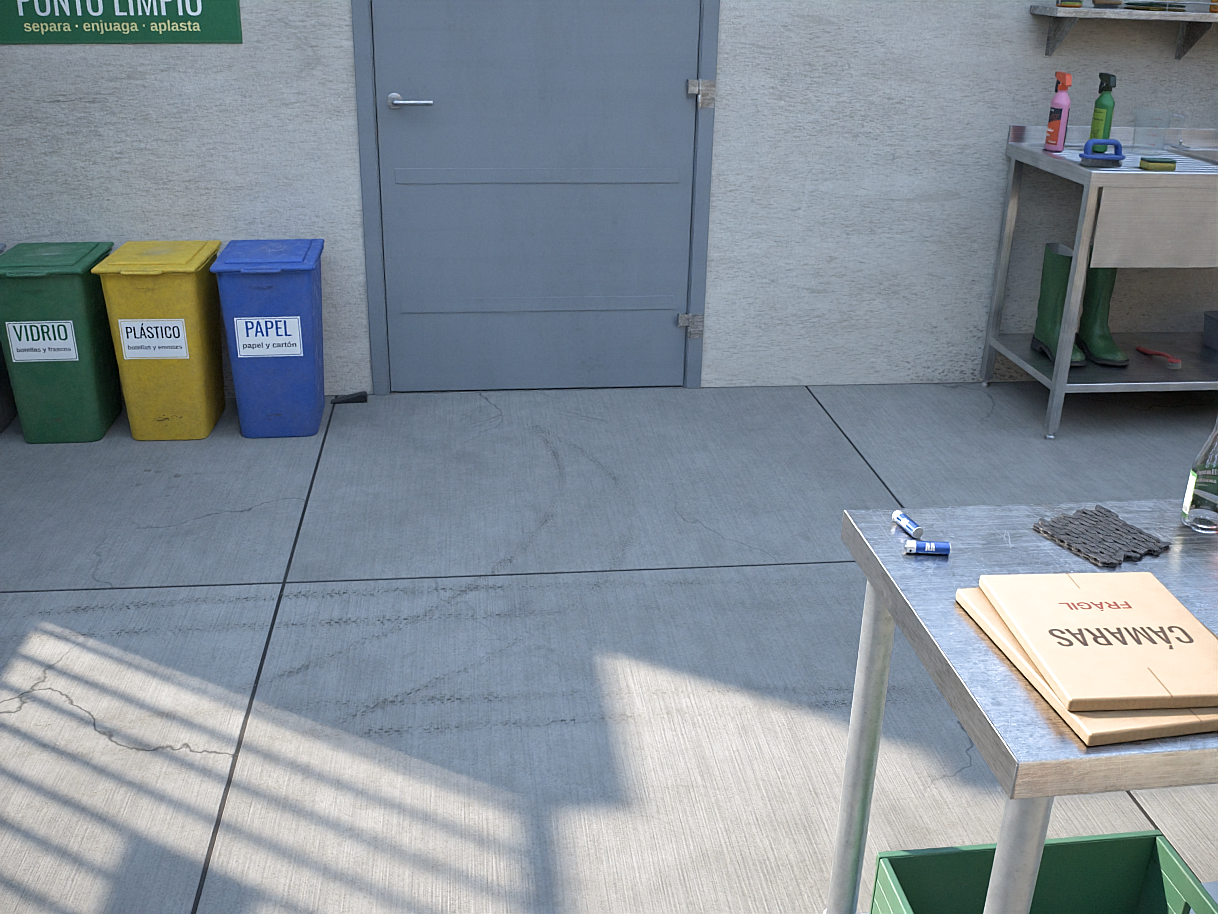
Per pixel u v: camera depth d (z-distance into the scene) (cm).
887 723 245.7
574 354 427.3
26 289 354.5
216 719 242.2
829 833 214.0
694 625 280.9
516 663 264.2
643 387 436.5
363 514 333.0
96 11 365.0
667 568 307.3
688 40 389.8
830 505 344.6
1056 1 389.3
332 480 354.1
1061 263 406.0
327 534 321.1
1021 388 444.3
